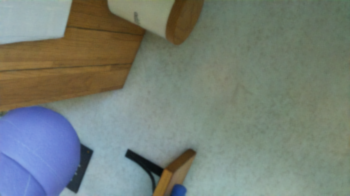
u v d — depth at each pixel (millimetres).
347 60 782
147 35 907
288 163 840
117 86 902
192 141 901
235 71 853
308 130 820
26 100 606
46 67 613
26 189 67
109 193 984
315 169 824
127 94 939
